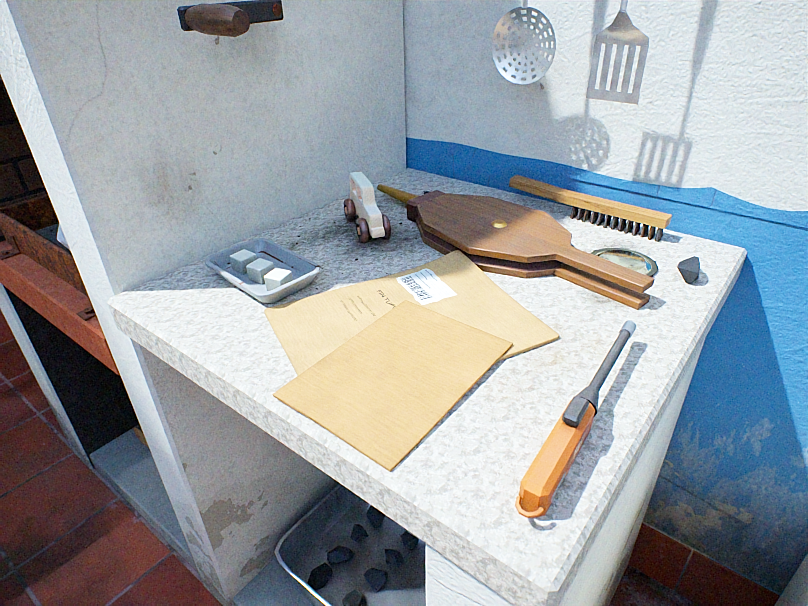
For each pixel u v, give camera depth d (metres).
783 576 0.982
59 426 1.617
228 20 0.546
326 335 0.609
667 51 0.737
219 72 0.720
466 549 0.411
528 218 0.797
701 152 0.765
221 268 0.741
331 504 1.221
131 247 0.702
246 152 0.793
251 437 0.999
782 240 0.750
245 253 0.737
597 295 0.678
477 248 0.720
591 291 0.686
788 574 0.973
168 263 0.751
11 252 1.073
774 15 0.651
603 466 0.452
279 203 0.873
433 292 0.682
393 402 0.511
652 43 0.744
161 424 0.839
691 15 0.703
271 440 1.047
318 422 0.491
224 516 1.011
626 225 0.820
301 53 0.813
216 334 0.623
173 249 0.750
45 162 0.655
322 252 0.792
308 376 0.544
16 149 1.097
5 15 0.544
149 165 0.686
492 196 0.963
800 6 0.633
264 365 0.574
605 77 0.745
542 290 0.690
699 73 0.725
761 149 0.719
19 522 1.341
